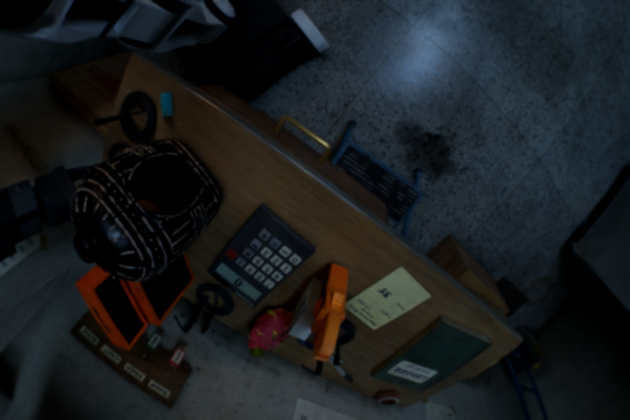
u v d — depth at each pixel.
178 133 0.407
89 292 0.285
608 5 0.496
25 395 0.184
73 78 0.715
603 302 0.952
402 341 0.551
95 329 0.377
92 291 0.288
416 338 0.530
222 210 0.462
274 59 0.848
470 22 0.809
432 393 0.653
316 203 0.429
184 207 0.327
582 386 0.887
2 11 0.098
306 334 0.452
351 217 0.432
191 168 0.376
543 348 1.368
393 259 0.456
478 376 1.137
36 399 0.198
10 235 0.189
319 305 0.399
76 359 0.313
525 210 1.128
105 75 0.842
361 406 0.648
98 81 0.798
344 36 0.936
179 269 0.491
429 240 1.288
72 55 0.795
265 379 0.564
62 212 0.284
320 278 0.497
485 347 0.506
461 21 0.817
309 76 1.032
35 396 0.200
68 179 0.304
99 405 0.286
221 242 0.494
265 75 0.881
